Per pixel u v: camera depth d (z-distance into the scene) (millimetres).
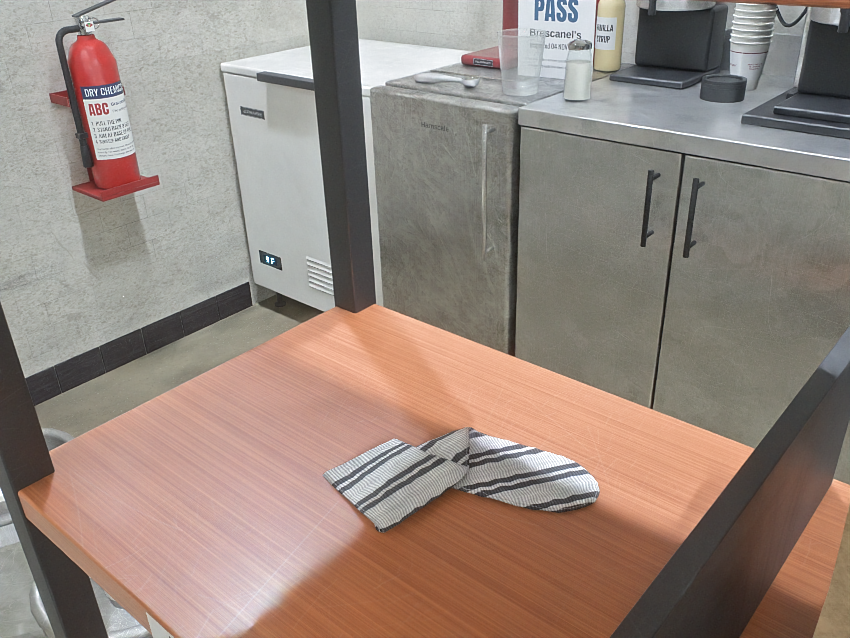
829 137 1512
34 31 2095
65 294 2376
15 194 2180
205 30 2478
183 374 2536
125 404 2393
